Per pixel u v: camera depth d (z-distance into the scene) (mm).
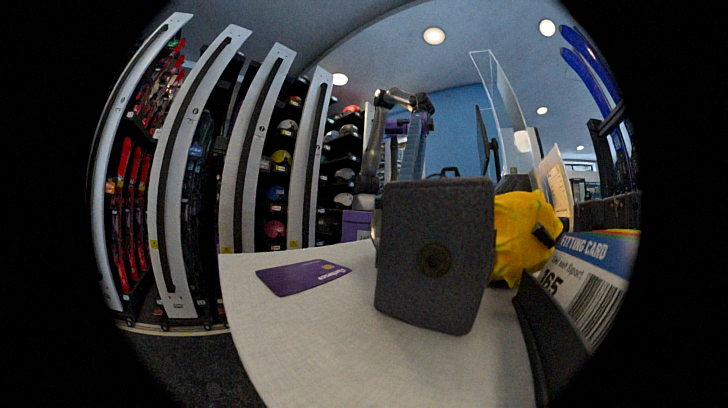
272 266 135
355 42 1025
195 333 332
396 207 83
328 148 1485
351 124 1894
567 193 139
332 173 2349
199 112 513
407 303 69
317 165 1299
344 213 987
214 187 2024
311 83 1184
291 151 1468
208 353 268
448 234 64
